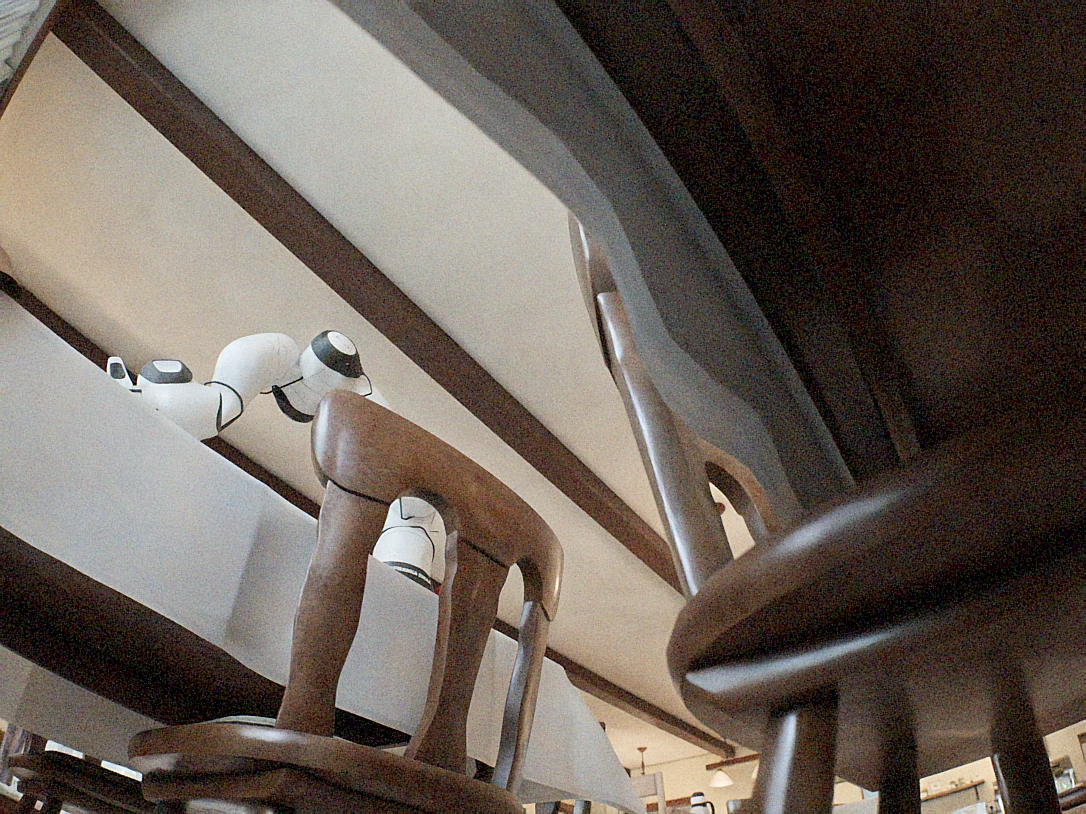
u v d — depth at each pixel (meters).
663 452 0.376
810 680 0.257
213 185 2.452
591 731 0.993
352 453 0.678
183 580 0.570
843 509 0.243
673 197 0.465
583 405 3.351
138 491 0.576
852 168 0.416
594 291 0.488
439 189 2.498
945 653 0.233
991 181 0.410
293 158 2.384
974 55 0.344
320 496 3.959
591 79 0.403
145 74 1.959
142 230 2.589
